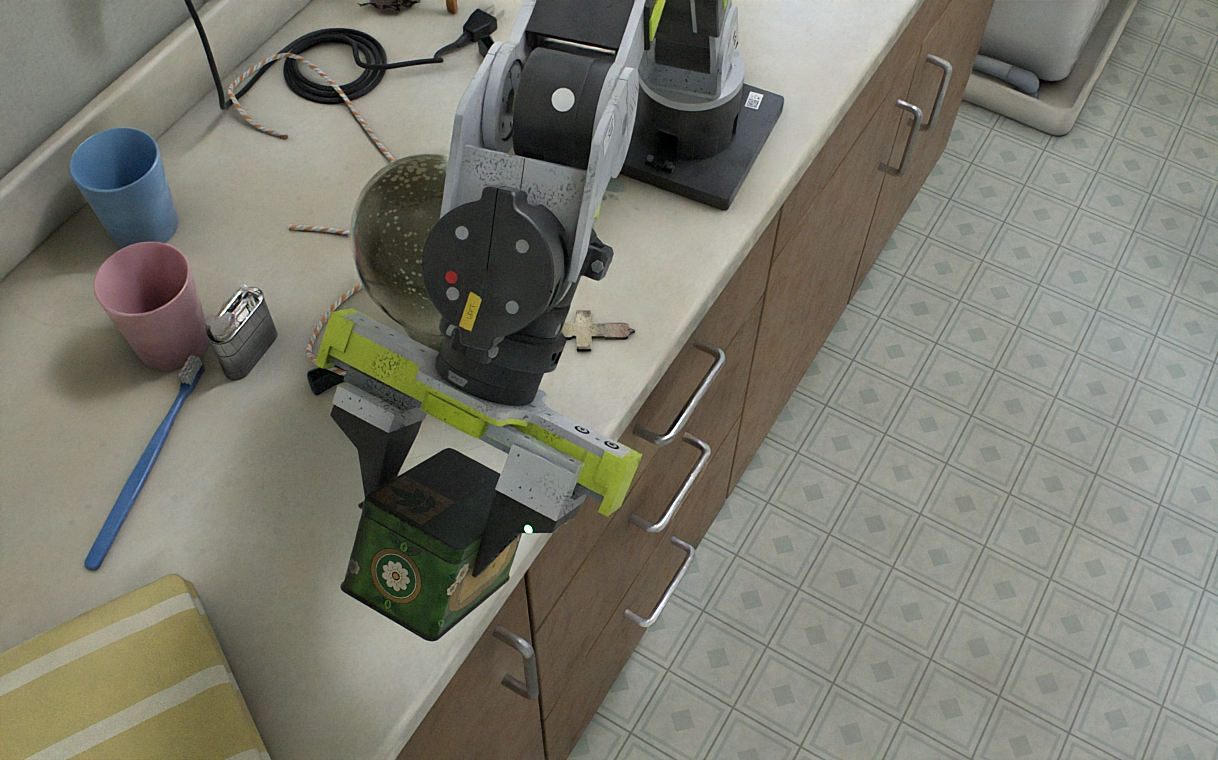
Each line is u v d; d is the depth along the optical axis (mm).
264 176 1102
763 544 1771
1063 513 1806
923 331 1985
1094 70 2243
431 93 1164
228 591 882
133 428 956
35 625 865
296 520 914
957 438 1874
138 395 973
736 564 1753
